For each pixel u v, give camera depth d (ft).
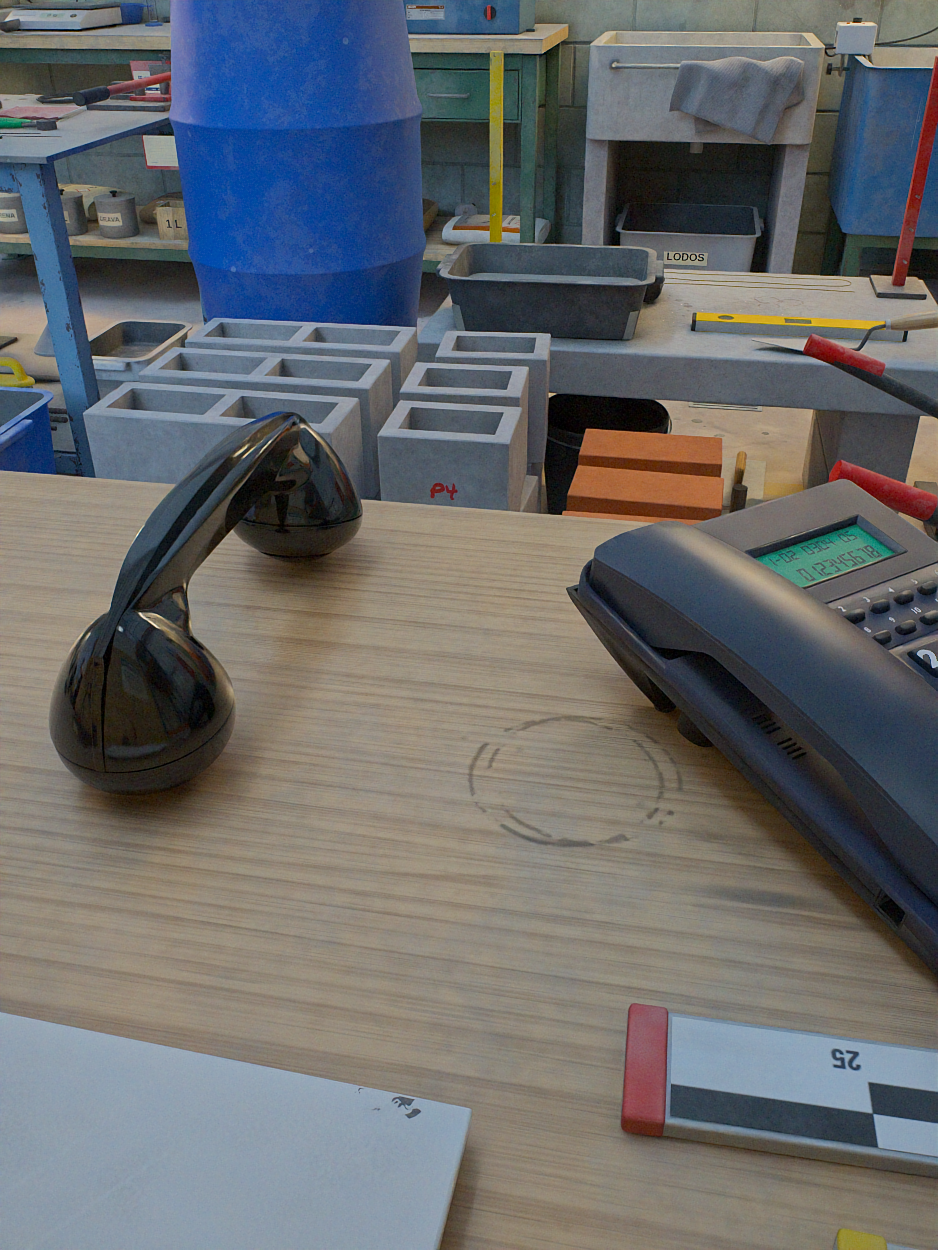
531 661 1.489
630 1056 0.935
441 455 5.071
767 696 1.129
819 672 1.111
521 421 5.369
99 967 1.048
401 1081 0.942
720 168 12.735
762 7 11.818
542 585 1.664
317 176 6.573
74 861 1.170
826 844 1.092
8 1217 0.804
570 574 1.692
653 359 6.570
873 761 1.039
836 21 11.757
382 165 6.753
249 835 1.202
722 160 12.686
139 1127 0.864
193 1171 0.833
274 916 1.102
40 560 1.740
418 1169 0.833
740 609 1.191
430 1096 0.930
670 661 1.245
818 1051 0.941
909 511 4.441
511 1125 0.906
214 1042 0.976
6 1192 0.820
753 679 1.141
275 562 1.730
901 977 1.033
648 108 10.771
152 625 1.192
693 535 1.339
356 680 1.453
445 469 5.106
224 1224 0.798
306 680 1.454
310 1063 0.957
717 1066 0.929
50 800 1.253
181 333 8.702
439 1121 0.867
